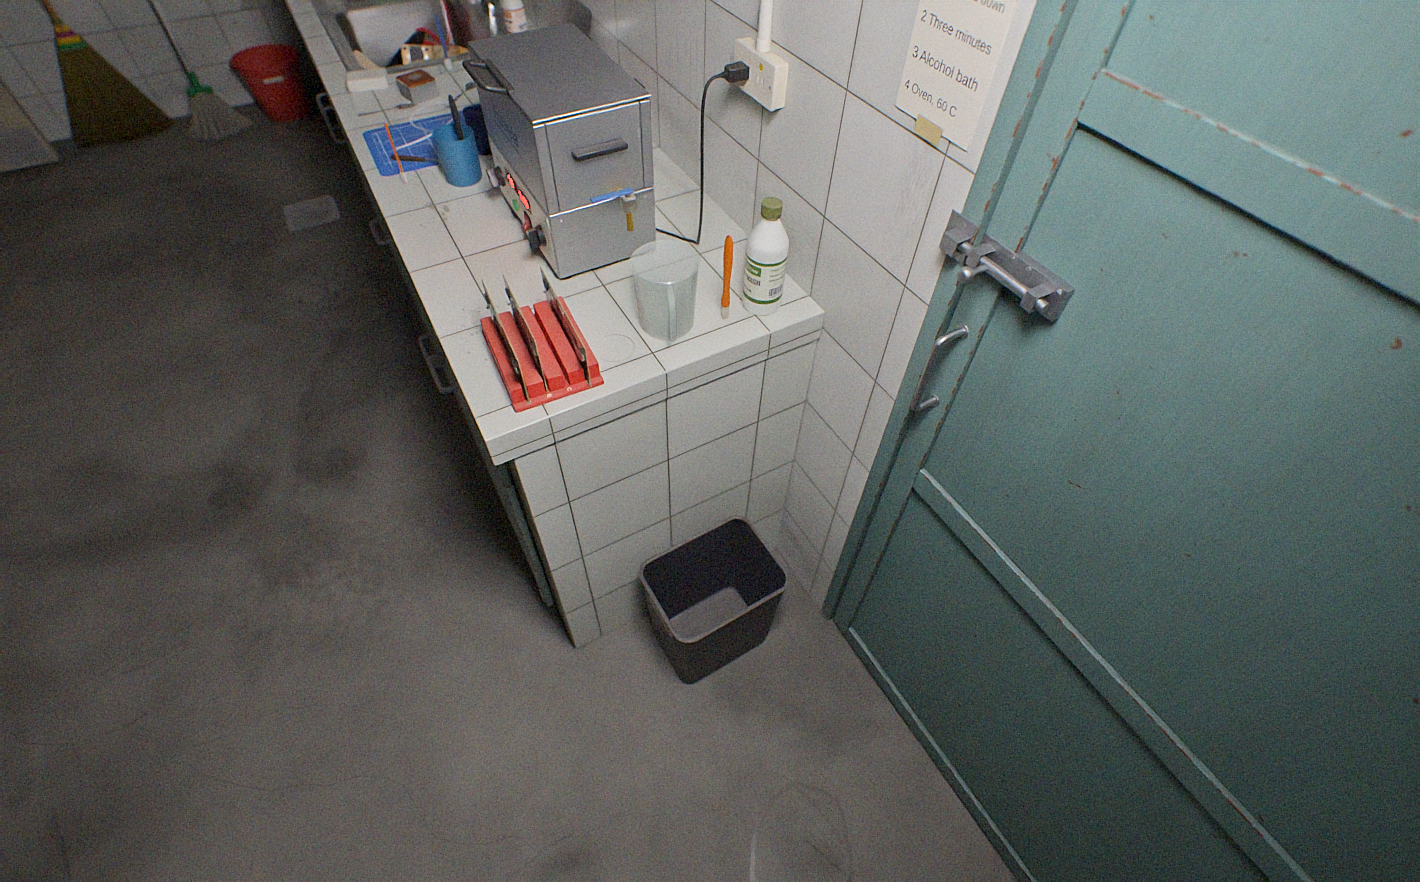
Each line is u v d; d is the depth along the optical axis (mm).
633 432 1161
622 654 1643
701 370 1127
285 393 2171
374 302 2462
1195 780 852
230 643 1646
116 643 1642
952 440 1044
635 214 1194
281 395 2165
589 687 1592
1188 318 661
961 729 1351
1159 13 586
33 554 1792
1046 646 1028
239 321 2386
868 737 1530
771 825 1415
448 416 2119
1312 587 651
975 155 788
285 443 2041
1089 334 764
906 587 1335
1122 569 846
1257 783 787
